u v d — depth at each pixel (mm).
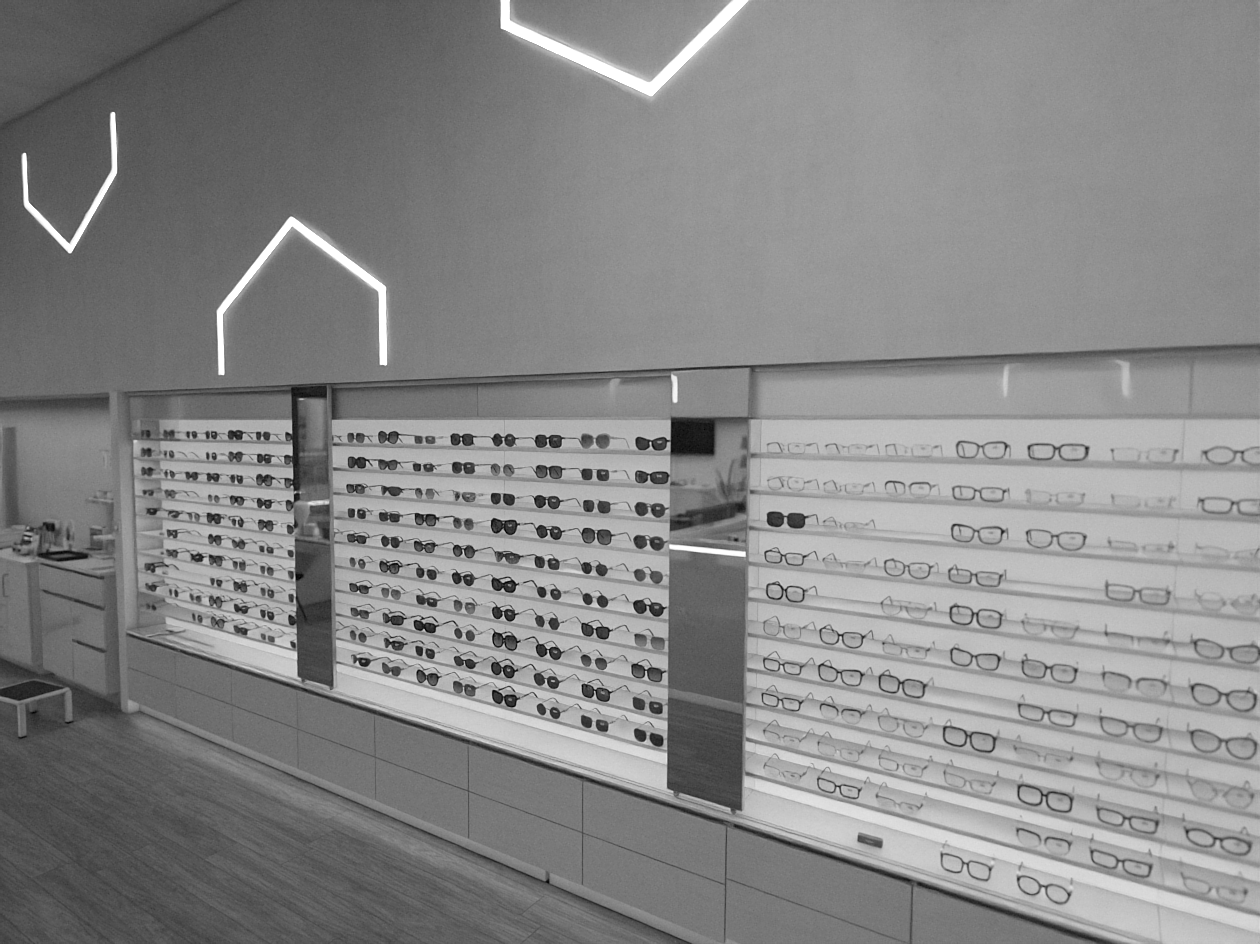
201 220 4124
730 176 2436
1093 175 1905
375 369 3415
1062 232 1948
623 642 2827
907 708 2421
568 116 2768
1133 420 2056
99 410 5683
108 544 5489
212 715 4271
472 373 3094
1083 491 2039
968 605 2306
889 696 2292
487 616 3202
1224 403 1820
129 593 4795
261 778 3950
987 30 2017
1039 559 2196
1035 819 2237
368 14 3319
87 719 4726
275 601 4010
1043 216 1969
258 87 3781
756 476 2661
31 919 2814
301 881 3059
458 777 3218
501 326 2996
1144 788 1954
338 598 3975
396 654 3507
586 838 2859
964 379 2128
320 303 3604
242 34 3831
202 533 4671
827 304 2287
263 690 3981
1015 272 2010
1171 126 1815
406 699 3601
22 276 5421
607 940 2719
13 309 5536
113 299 4708
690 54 2483
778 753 2670
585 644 3108
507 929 2775
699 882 2600
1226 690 1977
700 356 2528
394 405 3418
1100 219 1902
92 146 4752
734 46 2406
